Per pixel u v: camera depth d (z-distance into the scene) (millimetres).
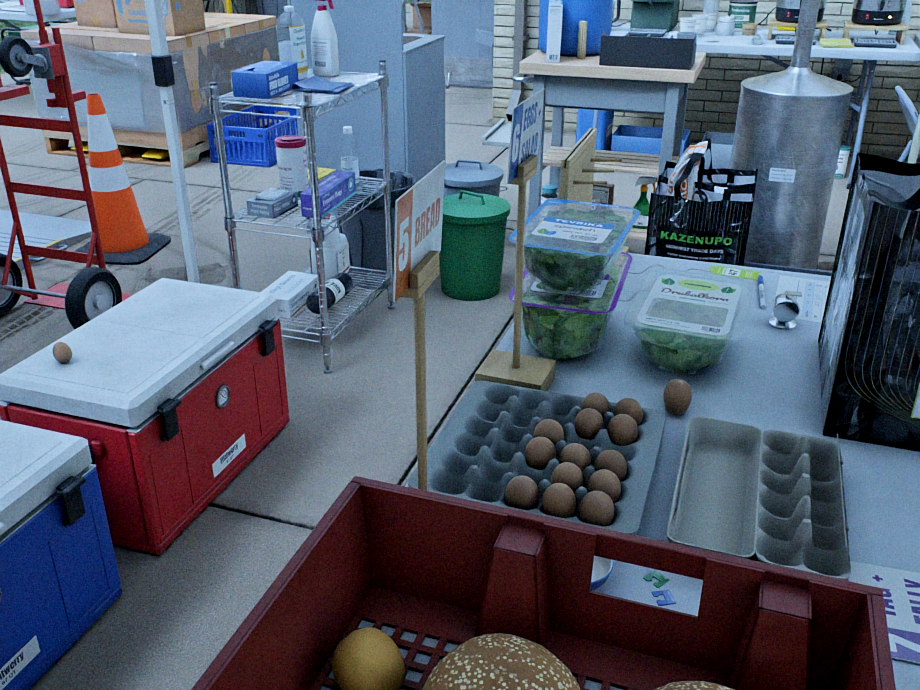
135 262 3904
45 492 1762
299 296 3103
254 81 2706
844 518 1045
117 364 2144
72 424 2067
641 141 5322
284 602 840
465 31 7324
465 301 3553
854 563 1058
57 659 1871
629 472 1177
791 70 3375
